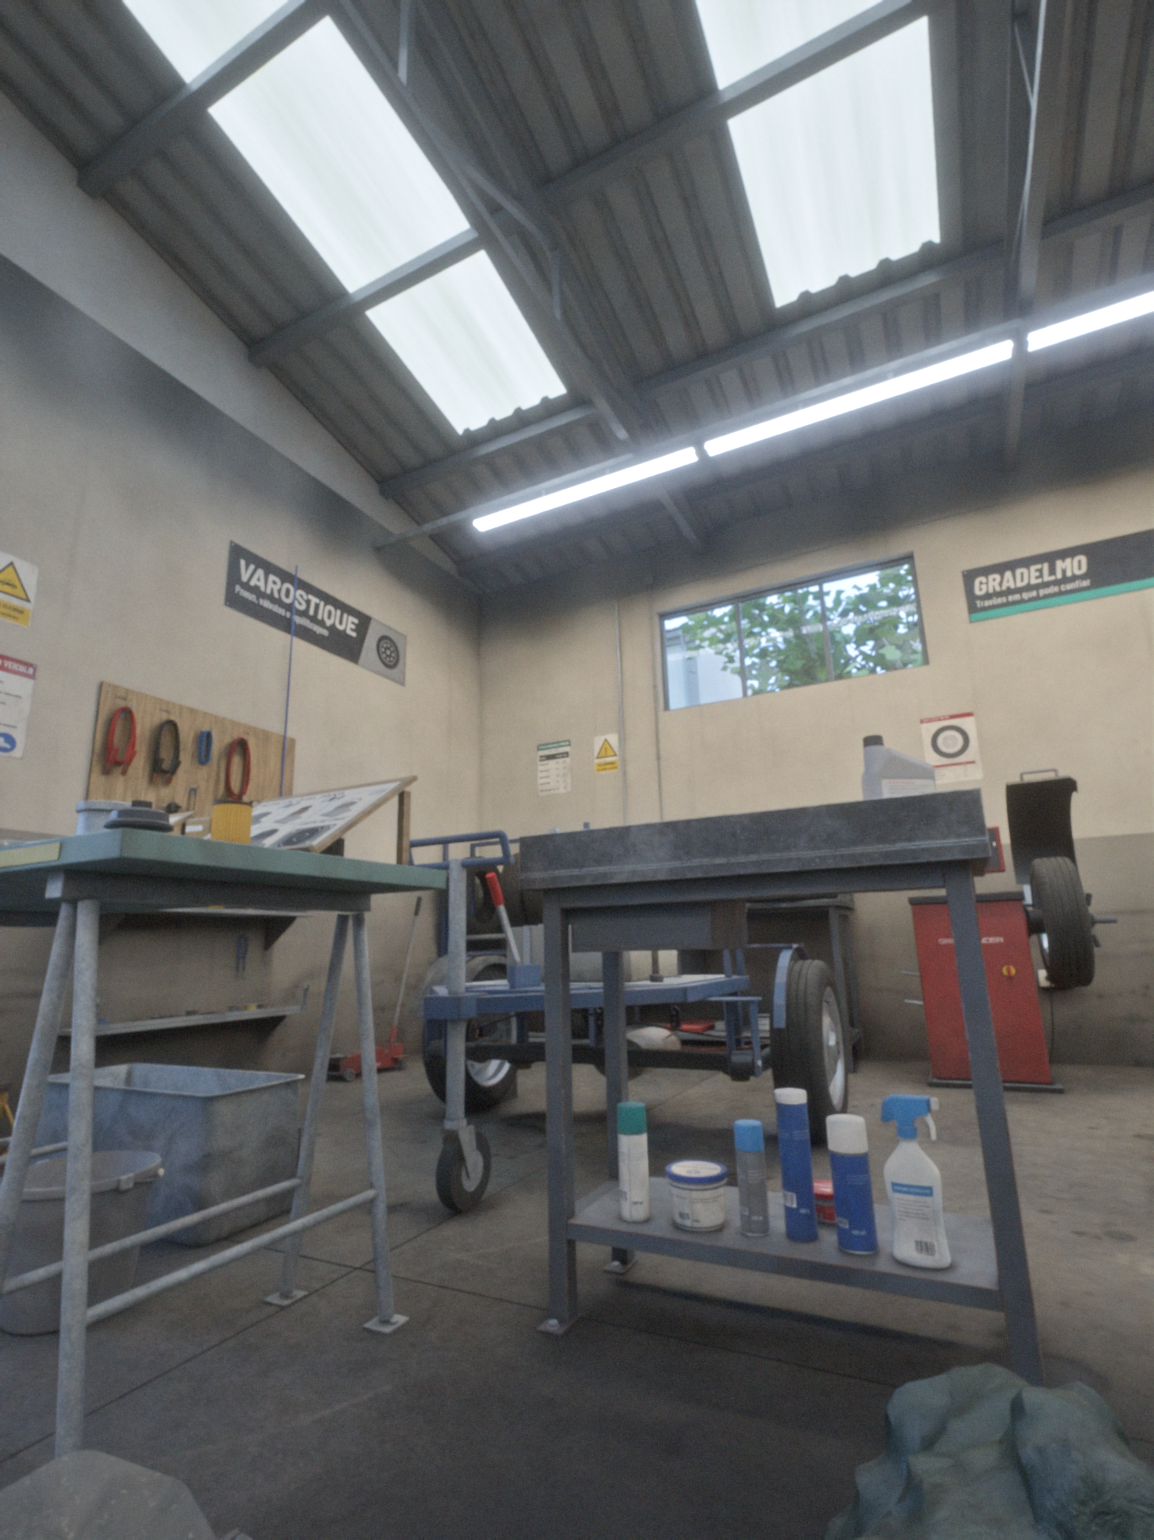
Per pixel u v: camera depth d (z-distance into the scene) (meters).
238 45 3.080
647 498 5.354
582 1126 2.845
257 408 4.414
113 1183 1.431
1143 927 3.881
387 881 1.412
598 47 3.051
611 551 5.957
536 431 4.768
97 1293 1.406
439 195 3.598
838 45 2.928
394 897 4.948
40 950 3.012
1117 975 3.892
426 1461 0.991
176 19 3.048
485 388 4.586
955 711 4.497
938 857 1.163
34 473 3.226
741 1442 1.012
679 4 2.939
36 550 3.194
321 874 1.267
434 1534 0.866
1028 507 4.529
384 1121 3.021
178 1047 3.480
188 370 4.010
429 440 4.987
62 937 1.090
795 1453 0.988
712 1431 1.037
